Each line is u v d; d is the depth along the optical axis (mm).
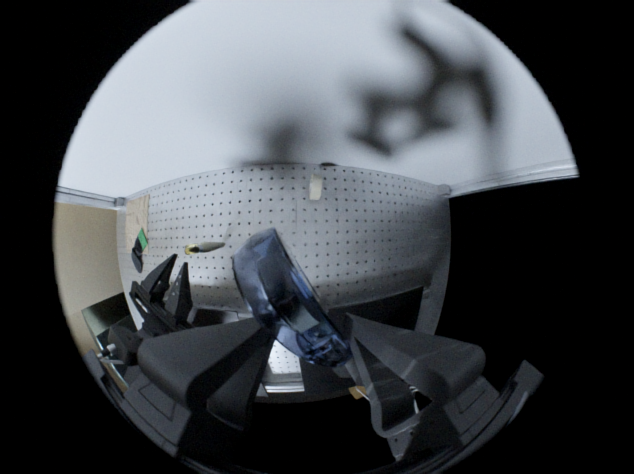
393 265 385
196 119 115
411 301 350
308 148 263
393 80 86
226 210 303
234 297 309
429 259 416
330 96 128
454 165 248
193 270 286
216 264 300
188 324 136
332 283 353
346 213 355
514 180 126
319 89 116
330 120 178
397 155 270
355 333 65
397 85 92
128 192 190
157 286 126
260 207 319
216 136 171
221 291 302
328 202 347
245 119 152
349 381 325
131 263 220
